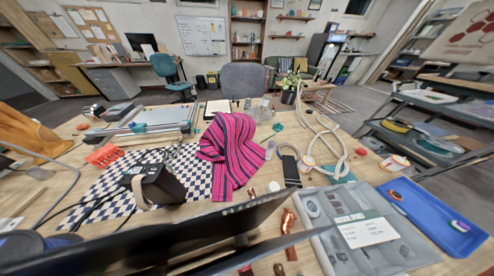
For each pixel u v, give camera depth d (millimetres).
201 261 217
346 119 1947
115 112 560
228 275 204
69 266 61
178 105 704
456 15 2662
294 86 717
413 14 2435
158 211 279
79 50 2045
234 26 2428
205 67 2842
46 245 157
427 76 922
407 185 337
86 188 318
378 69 3206
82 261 61
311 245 236
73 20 1921
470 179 1108
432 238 241
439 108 719
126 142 446
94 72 1982
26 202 278
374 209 247
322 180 349
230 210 71
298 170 371
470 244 235
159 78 2793
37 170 317
